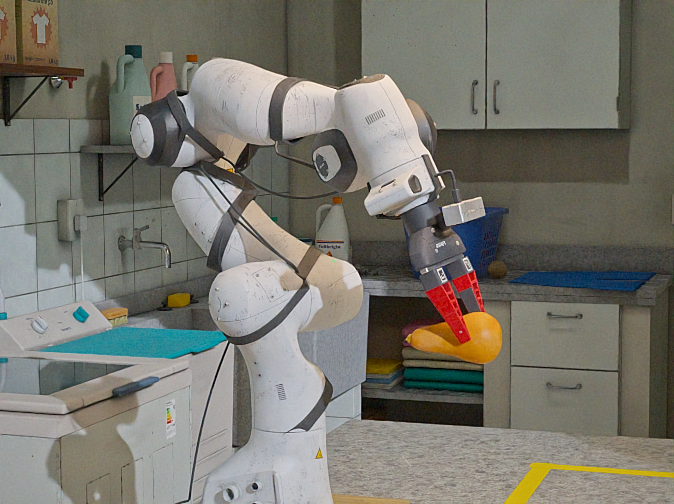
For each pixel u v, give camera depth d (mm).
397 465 2520
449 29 5383
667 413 5528
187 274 5064
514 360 5127
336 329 4916
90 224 4400
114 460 3040
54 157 4189
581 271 5545
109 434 3016
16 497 2858
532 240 5650
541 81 5282
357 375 5167
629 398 5021
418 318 5831
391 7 5452
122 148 4279
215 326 4794
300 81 2064
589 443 2686
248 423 4215
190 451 3401
